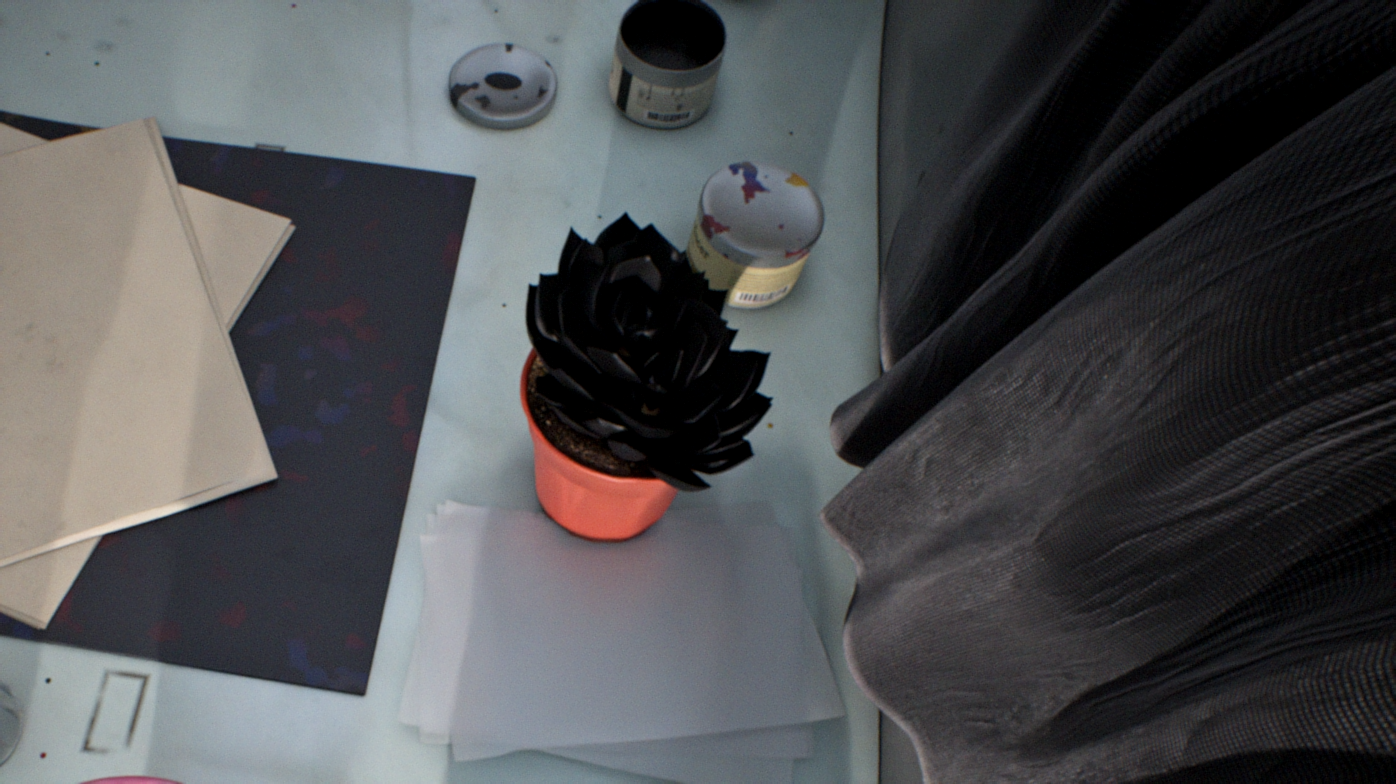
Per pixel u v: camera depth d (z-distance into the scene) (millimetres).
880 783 515
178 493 550
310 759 510
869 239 635
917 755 474
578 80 677
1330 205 235
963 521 360
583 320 473
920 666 401
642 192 643
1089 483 280
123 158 633
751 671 532
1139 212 311
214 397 572
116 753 509
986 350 374
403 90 670
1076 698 340
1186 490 263
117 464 556
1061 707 348
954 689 397
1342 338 229
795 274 593
